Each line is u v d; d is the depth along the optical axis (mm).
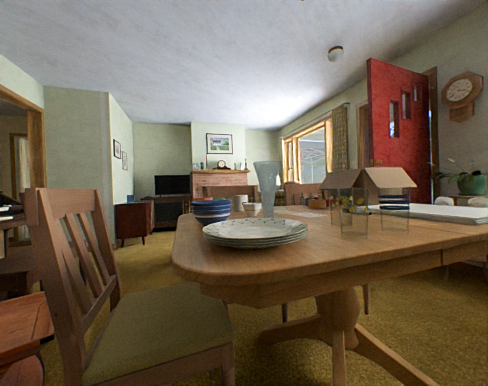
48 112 2932
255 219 642
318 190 1793
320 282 438
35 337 572
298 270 353
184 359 569
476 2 1791
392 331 1224
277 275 340
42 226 469
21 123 3999
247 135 5478
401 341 1145
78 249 630
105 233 814
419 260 537
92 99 3101
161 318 687
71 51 2233
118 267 2413
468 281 1794
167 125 4845
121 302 795
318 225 691
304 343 1155
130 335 611
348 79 3037
